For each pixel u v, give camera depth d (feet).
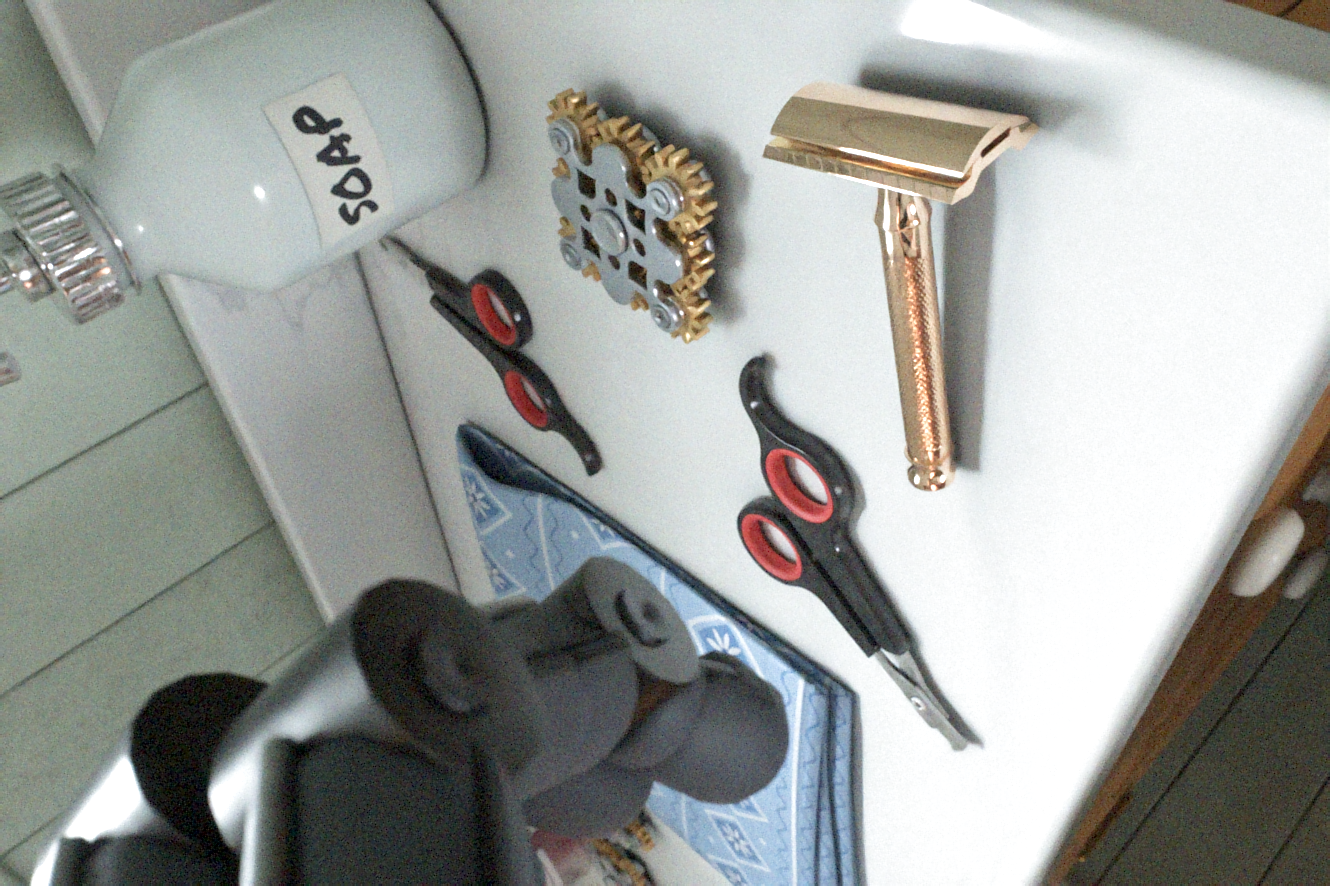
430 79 1.007
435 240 1.317
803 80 0.737
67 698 1.691
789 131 0.667
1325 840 2.967
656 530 1.310
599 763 0.297
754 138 0.804
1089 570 0.796
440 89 1.015
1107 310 0.659
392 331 1.605
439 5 1.020
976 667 0.972
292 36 0.960
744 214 0.861
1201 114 0.552
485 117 1.071
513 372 1.312
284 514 1.691
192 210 0.934
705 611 1.279
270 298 1.464
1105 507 0.750
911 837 1.261
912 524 0.924
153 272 0.977
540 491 1.494
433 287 1.348
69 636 1.632
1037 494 0.792
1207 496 0.681
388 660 0.177
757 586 1.197
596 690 0.223
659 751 0.258
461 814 0.166
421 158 1.028
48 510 1.497
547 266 1.146
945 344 0.776
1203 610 1.591
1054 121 0.615
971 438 0.811
